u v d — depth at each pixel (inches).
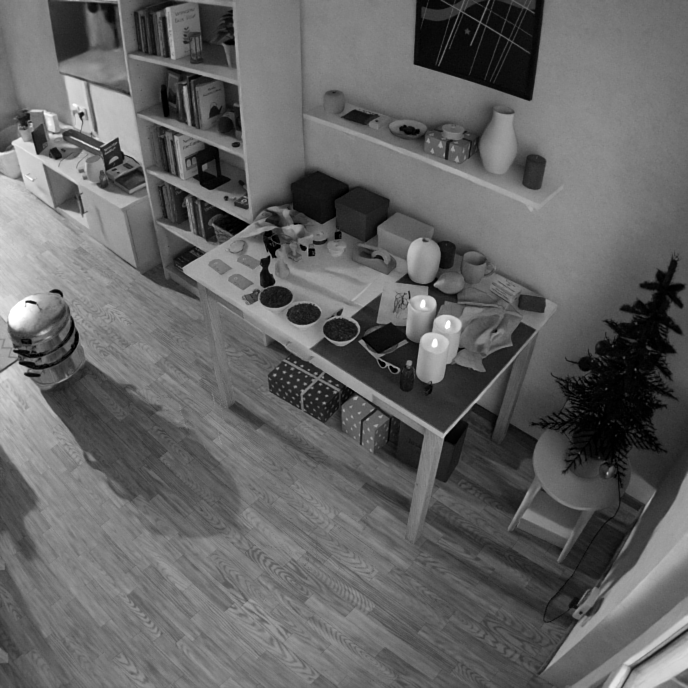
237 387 106.73
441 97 73.30
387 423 94.20
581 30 55.17
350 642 74.06
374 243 87.30
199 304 122.65
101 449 96.46
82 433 98.72
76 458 94.91
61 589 77.52
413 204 87.18
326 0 75.45
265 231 86.80
